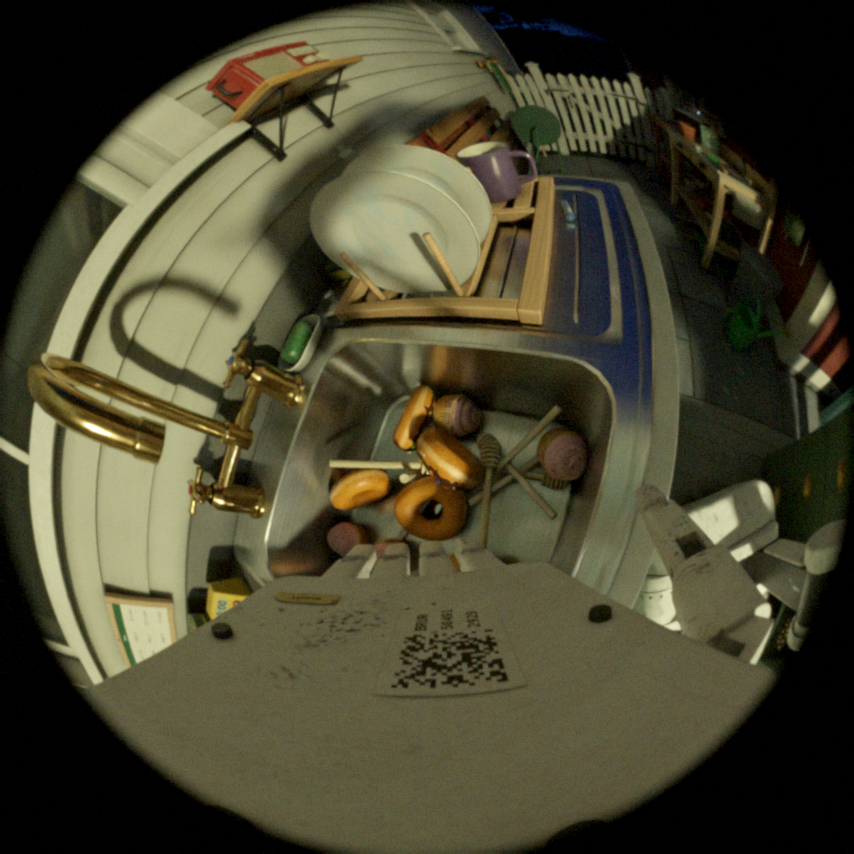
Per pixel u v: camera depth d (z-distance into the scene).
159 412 0.211
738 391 0.641
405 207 0.198
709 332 0.761
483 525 0.319
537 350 0.242
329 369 0.384
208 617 0.279
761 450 0.517
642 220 0.213
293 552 0.374
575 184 0.275
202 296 0.276
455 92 0.503
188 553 0.299
